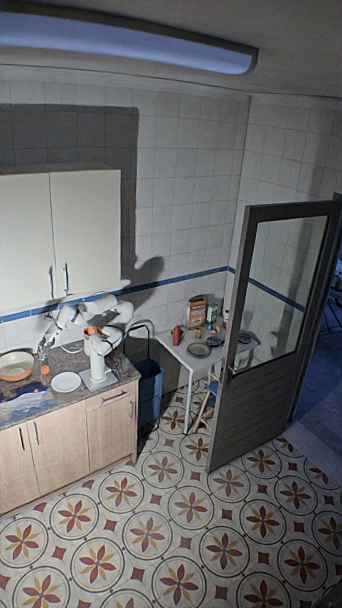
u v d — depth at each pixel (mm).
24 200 1935
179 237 3103
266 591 2239
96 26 766
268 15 673
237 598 2195
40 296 2215
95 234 2266
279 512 2752
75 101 2182
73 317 2252
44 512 2601
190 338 3364
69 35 748
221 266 3557
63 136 2229
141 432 3357
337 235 2783
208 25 814
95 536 2487
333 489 2954
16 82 1948
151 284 3128
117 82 2274
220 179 3112
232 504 2792
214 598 2189
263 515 2724
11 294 2102
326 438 3452
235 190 3265
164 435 3348
